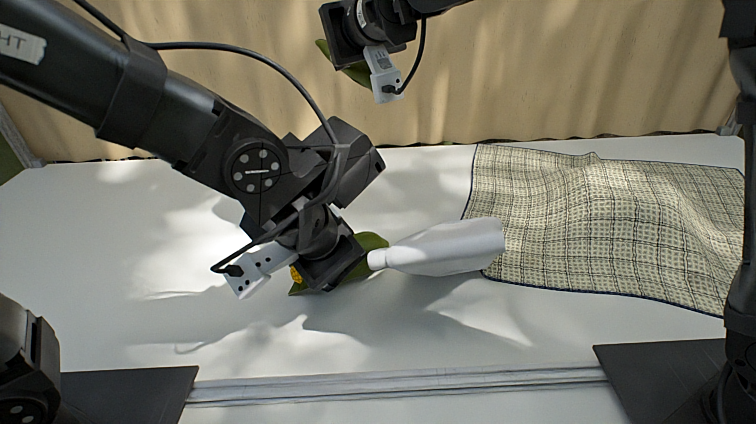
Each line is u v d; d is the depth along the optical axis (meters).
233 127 0.275
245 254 0.405
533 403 0.409
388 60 0.489
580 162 0.804
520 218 0.660
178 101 0.248
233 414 0.410
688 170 0.767
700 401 0.367
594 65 0.816
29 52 0.199
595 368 0.420
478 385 0.410
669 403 0.378
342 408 0.411
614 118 0.894
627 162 0.800
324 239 0.396
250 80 0.807
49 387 0.284
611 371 0.406
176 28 0.747
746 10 0.207
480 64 0.798
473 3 0.733
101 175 0.834
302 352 0.467
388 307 0.518
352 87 0.816
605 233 0.583
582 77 0.820
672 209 0.576
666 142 0.871
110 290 0.560
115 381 0.416
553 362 0.424
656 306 0.505
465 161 0.831
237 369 0.452
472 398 0.415
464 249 0.360
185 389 0.406
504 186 0.743
